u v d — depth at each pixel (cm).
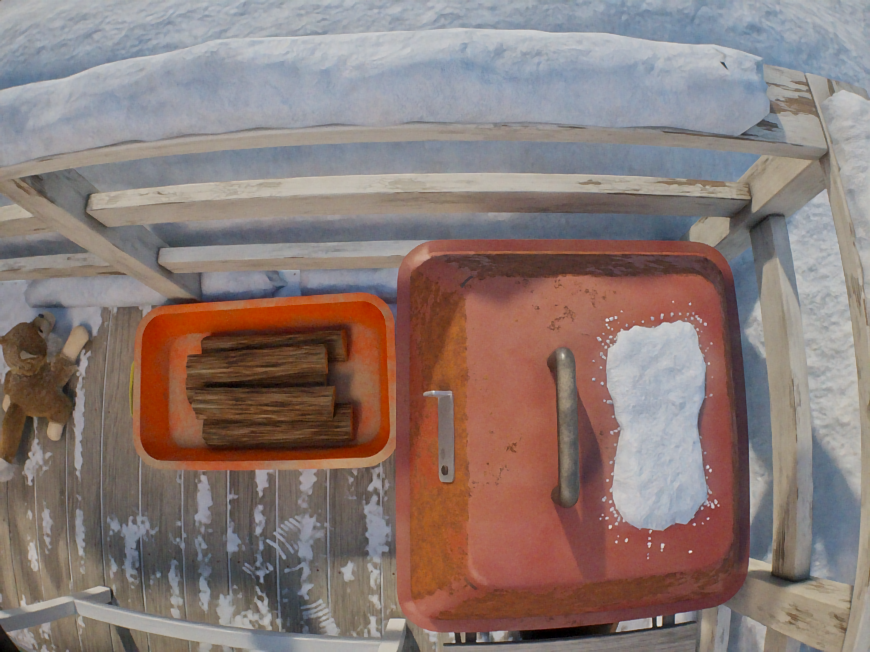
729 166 128.3
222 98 62.6
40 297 151.8
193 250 126.5
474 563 59.2
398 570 69.6
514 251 79.5
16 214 94.8
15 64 105.5
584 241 80.1
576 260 73.9
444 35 62.3
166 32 113.6
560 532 59.9
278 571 138.6
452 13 117.1
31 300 152.0
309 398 137.5
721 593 68.3
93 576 135.7
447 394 65.5
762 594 84.8
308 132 65.9
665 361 63.0
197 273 149.8
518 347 64.7
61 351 145.9
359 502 142.9
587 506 60.6
